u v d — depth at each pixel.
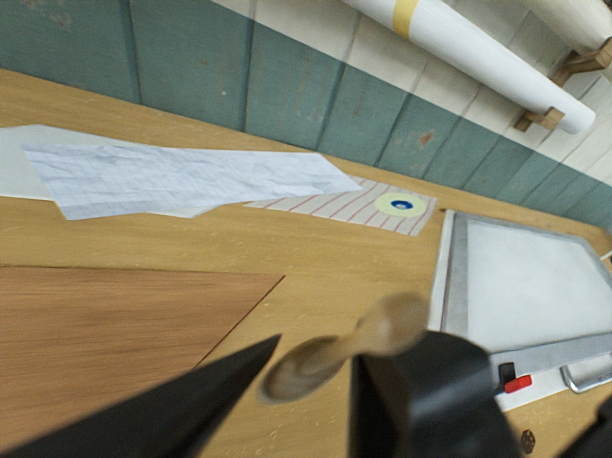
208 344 0.197
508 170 0.756
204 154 0.377
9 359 0.150
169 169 0.324
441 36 0.345
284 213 0.352
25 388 0.145
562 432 0.272
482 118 0.603
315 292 0.277
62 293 0.184
